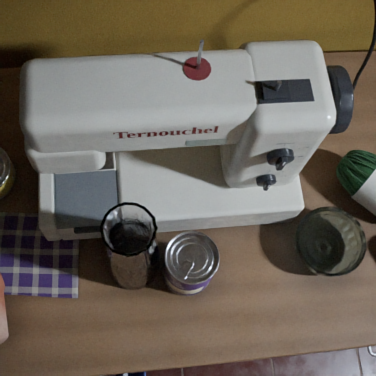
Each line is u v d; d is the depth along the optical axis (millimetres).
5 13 872
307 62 640
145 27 949
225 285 834
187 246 744
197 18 940
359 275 854
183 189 802
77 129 601
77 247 833
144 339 798
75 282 817
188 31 973
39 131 596
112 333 798
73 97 601
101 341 792
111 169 805
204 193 803
